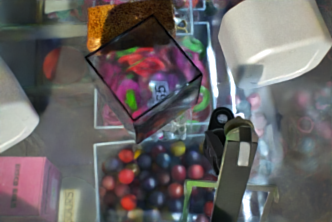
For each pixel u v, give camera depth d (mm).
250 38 435
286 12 437
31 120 454
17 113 425
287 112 1528
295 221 1414
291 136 1502
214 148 427
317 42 433
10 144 471
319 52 460
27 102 427
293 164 1472
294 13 437
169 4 521
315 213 1424
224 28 465
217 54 1406
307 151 1487
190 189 415
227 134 365
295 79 1567
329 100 1547
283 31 431
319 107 1537
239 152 350
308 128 1512
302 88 1557
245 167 386
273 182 1451
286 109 1531
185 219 450
